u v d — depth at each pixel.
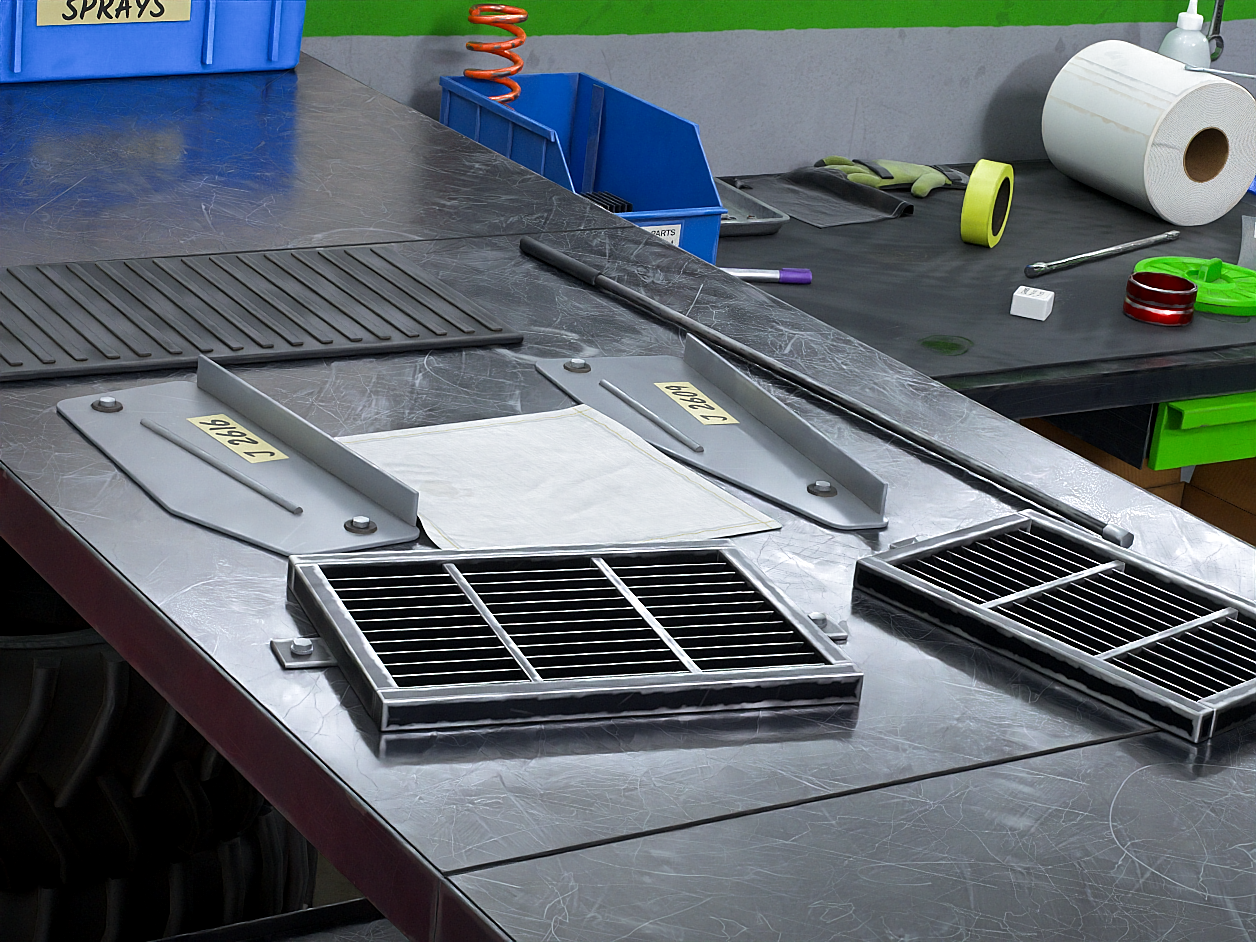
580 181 3.652
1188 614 1.495
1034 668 1.428
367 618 1.387
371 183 2.163
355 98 2.415
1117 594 1.510
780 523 1.583
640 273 2.015
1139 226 3.836
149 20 2.379
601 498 1.586
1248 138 3.865
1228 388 3.335
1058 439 3.855
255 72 2.464
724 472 1.642
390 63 3.565
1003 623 1.440
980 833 1.253
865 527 1.589
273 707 1.294
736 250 3.503
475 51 3.626
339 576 1.424
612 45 3.736
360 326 1.812
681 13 3.778
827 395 1.787
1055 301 3.446
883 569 1.492
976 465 1.688
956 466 1.705
